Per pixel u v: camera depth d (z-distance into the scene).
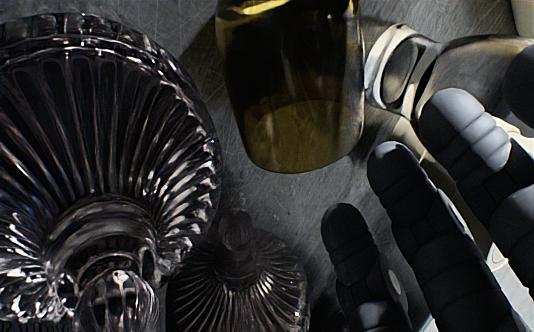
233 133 0.232
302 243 0.333
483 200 0.096
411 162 0.121
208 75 0.204
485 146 0.096
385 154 0.123
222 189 0.248
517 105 0.076
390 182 0.121
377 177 0.124
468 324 0.096
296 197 0.297
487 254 0.264
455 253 0.106
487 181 0.097
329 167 0.304
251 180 0.260
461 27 0.319
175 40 0.184
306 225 0.323
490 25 0.343
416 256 0.115
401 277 0.429
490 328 0.093
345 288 0.126
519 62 0.075
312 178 0.298
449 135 0.101
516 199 0.089
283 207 0.294
